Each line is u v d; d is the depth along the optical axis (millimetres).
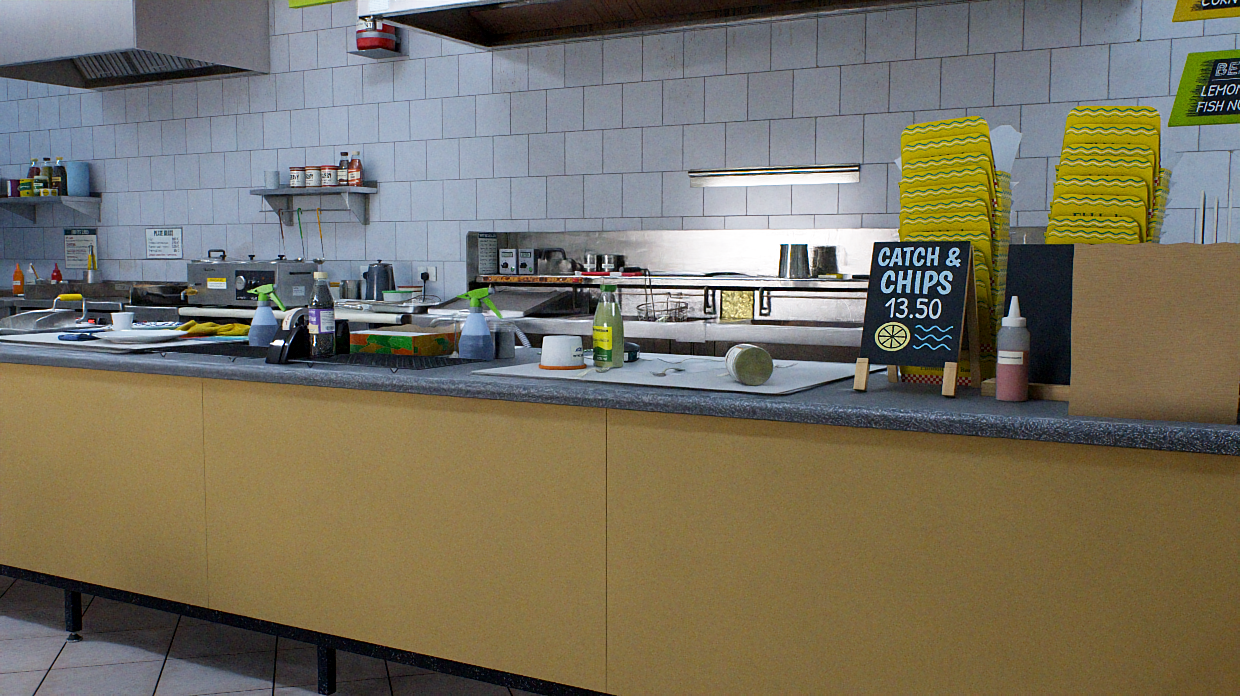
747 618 2293
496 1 4463
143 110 6753
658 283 4869
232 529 2989
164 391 3077
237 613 3003
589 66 5282
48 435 3332
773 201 4896
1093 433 1928
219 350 3151
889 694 2162
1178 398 1931
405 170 5843
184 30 5732
